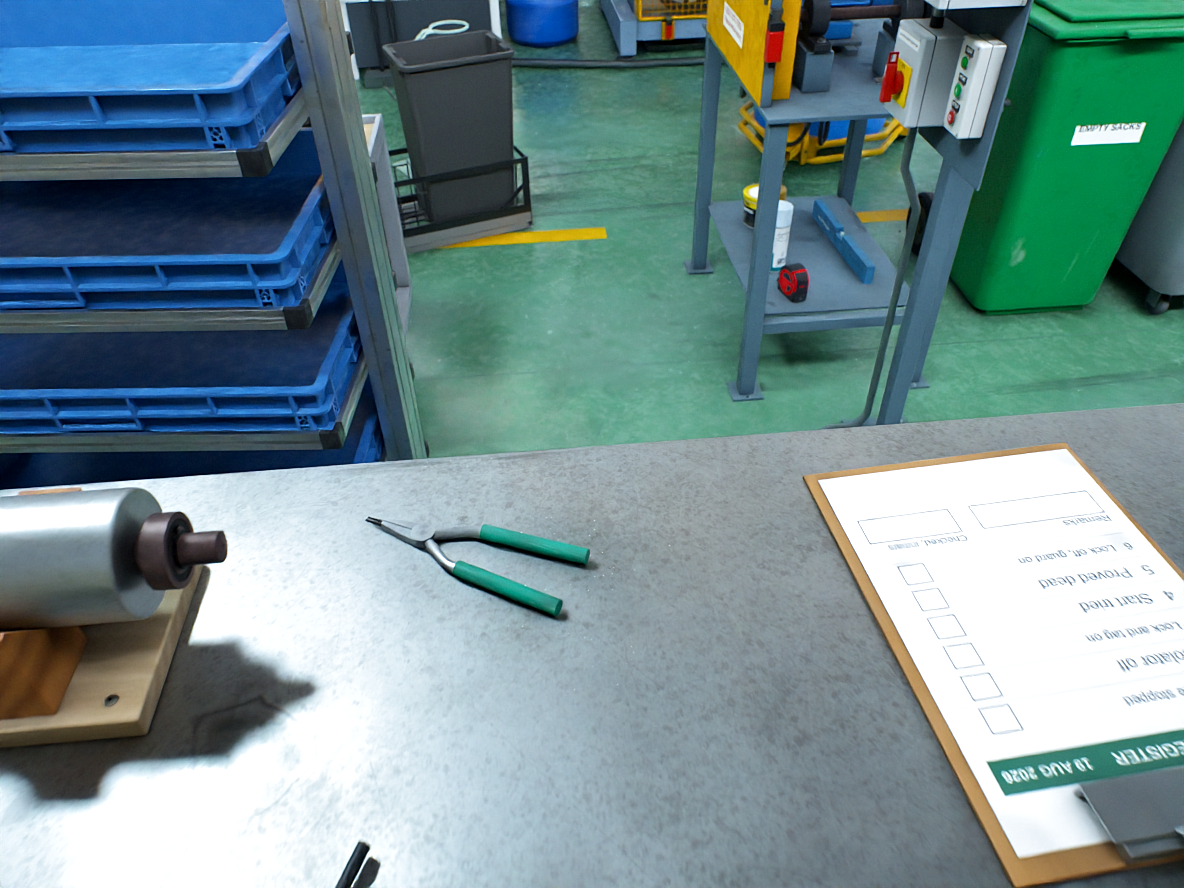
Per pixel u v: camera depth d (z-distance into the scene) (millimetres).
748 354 2156
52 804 493
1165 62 2028
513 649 568
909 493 665
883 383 2272
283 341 1279
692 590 602
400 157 3488
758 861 461
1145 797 469
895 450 710
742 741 514
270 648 572
